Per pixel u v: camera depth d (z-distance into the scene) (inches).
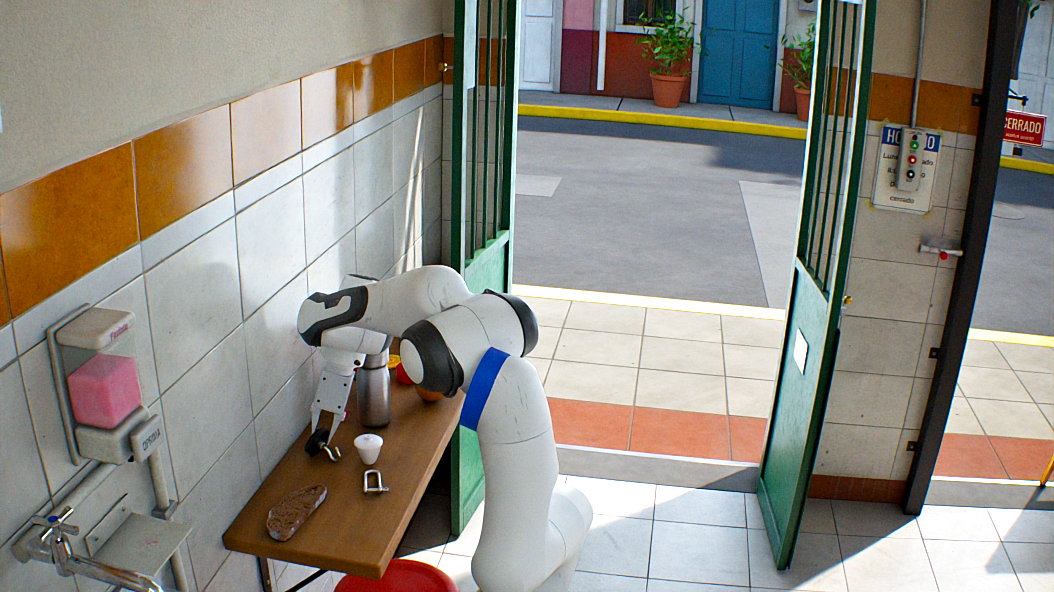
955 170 102.05
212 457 58.91
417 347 49.87
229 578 62.25
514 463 49.84
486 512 51.47
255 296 64.05
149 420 42.79
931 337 110.53
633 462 131.41
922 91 99.42
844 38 90.76
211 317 57.45
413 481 68.83
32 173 37.40
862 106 84.42
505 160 111.70
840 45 91.19
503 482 50.32
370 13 82.05
